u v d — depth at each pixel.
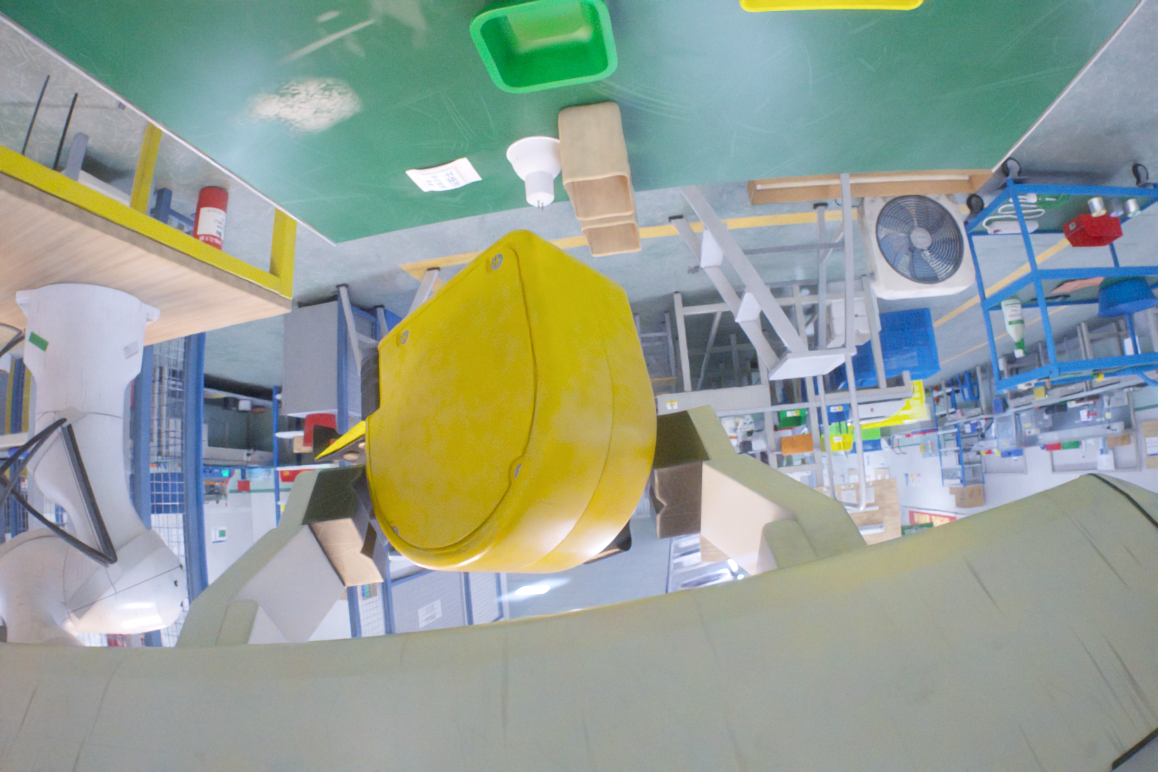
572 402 0.080
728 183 2.068
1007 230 2.033
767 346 2.207
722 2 0.293
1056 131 1.557
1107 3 0.233
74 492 0.476
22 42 0.832
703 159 0.481
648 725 0.051
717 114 0.412
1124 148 1.578
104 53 0.249
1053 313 4.282
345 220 0.536
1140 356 1.554
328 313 2.865
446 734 0.052
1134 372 1.777
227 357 3.916
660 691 0.054
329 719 0.054
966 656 0.050
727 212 2.322
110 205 0.418
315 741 0.052
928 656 0.051
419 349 0.101
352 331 2.725
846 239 1.818
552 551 0.089
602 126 0.387
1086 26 0.260
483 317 0.091
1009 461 7.296
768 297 1.839
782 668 0.054
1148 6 0.870
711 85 0.376
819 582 0.062
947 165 0.479
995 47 0.305
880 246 2.091
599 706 0.053
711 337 3.971
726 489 0.092
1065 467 5.872
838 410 3.122
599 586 11.078
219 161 0.397
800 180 1.905
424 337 0.101
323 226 0.542
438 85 0.356
